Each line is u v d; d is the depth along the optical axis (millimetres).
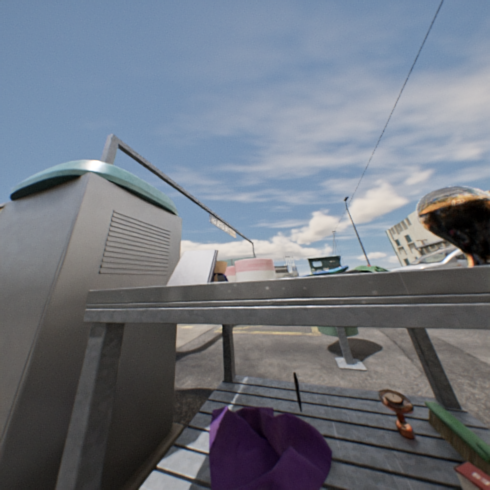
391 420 462
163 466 379
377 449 388
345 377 997
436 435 412
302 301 207
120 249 580
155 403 581
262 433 441
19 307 423
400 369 1045
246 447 408
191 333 2091
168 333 697
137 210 681
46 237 496
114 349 310
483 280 163
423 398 535
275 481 316
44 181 577
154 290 284
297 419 449
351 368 1077
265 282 230
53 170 567
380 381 940
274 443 394
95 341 300
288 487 315
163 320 260
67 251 443
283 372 1091
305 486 325
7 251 545
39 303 403
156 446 554
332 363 1166
